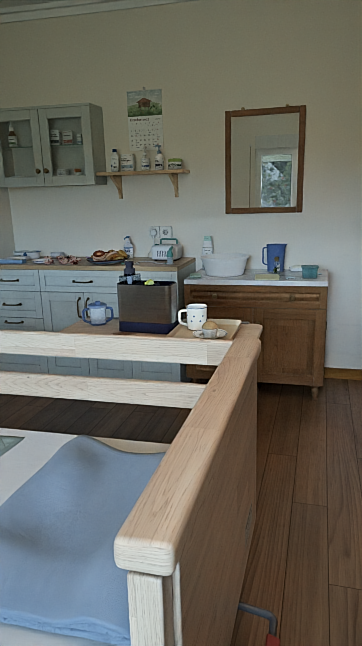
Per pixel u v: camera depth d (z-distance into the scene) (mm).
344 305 3562
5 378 1862
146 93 3537
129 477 1439
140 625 713
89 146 3515
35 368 3724
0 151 3689
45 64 3674
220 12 3308
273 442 2775
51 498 1312
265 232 3574
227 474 1118
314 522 2103
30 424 3081
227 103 3430
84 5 3487
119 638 961
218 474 1012
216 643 1060
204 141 3527
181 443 948
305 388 3519
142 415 3159
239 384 1237
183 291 3435
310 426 2952
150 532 702
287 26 3232
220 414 1067
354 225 3417
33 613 1008
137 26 3455
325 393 3424
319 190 3418
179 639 767
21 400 3450
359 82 3207
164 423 3040
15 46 3697
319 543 1979
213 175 3568
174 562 685
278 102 3350
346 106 3257
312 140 3354
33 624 1002
